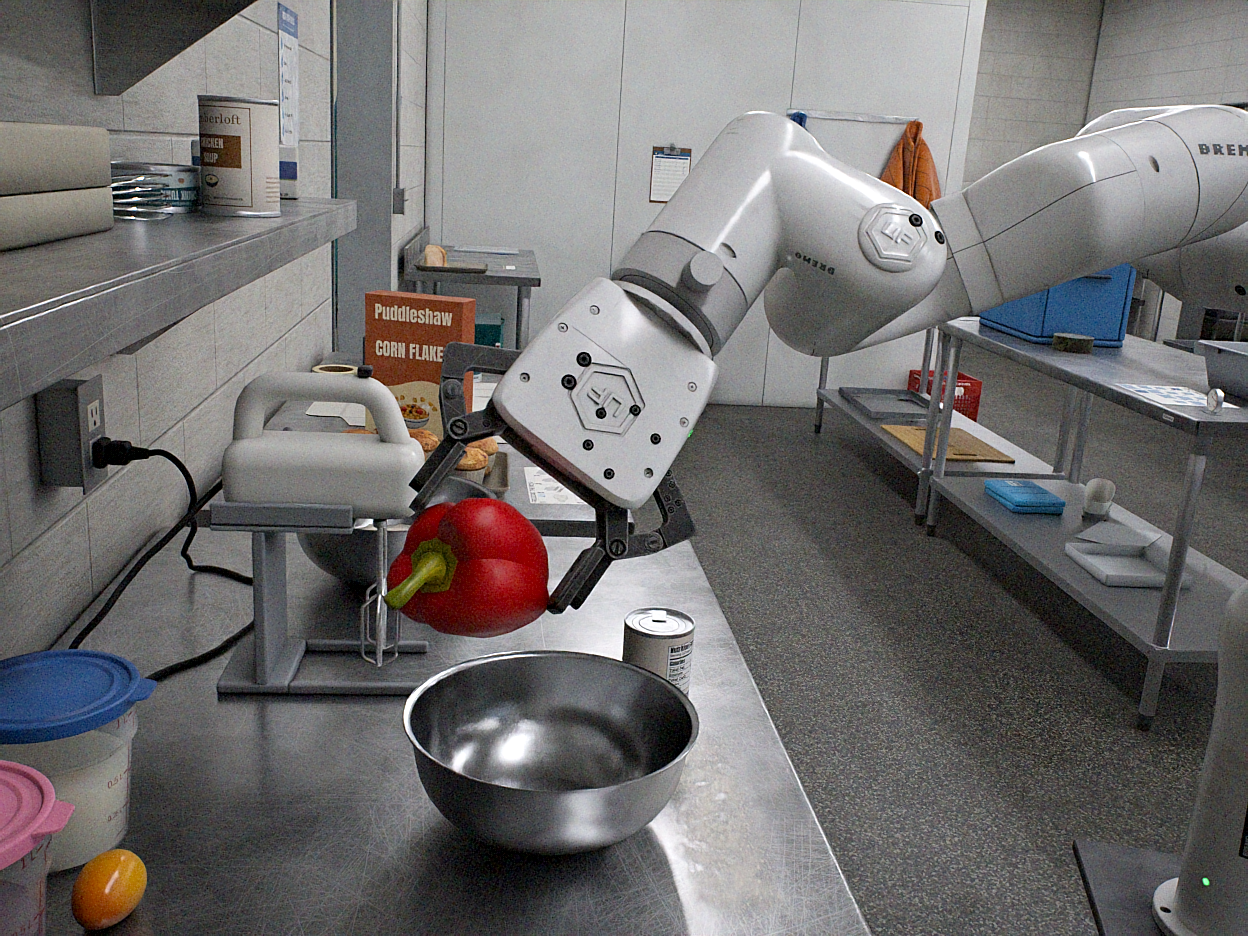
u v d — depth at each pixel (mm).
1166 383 3373
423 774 873
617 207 6663
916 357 7099
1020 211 706
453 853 889
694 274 596
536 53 6389
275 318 2357
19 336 445
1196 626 3240
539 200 6607
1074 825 2651
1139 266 846
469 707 1003
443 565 569
